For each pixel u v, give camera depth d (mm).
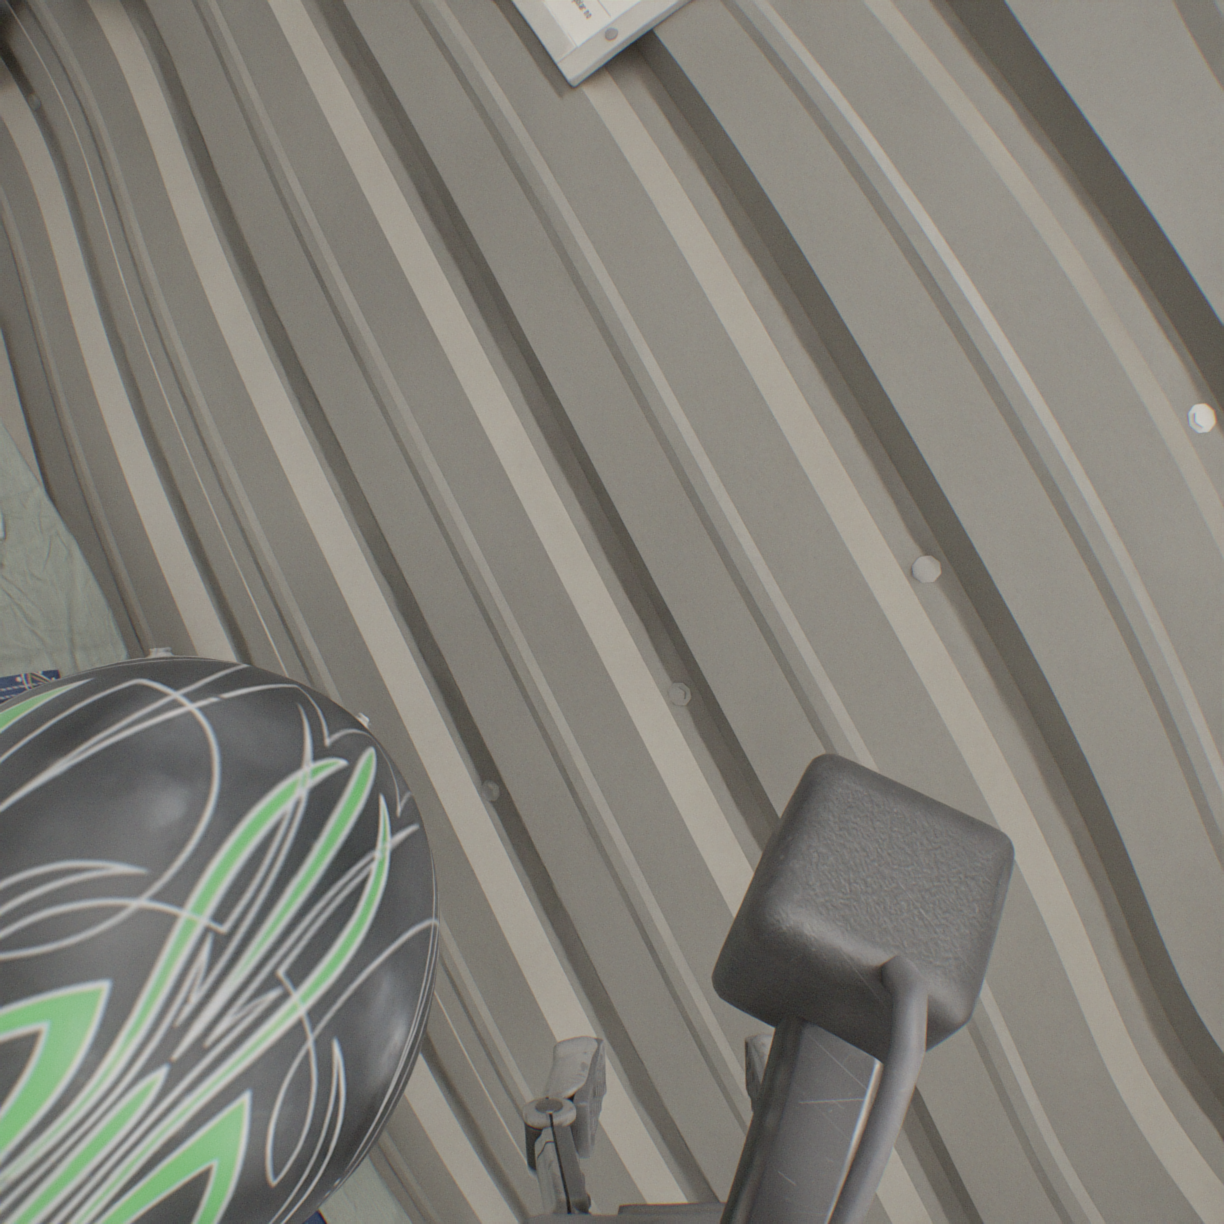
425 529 544
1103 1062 398
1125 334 379
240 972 264
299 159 560
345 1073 287
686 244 456
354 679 582
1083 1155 406
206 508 626
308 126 554
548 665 515
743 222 456
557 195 480
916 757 428
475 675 539
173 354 626
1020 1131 418
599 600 510
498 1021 559
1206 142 341
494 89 490
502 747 535
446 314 532
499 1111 568
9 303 733
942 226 396
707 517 460
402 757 571
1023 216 379
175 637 657
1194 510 361
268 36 566
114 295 655
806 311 446
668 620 487
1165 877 379
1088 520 381
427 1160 604
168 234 623
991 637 424
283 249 572
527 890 561
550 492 520
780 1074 89
